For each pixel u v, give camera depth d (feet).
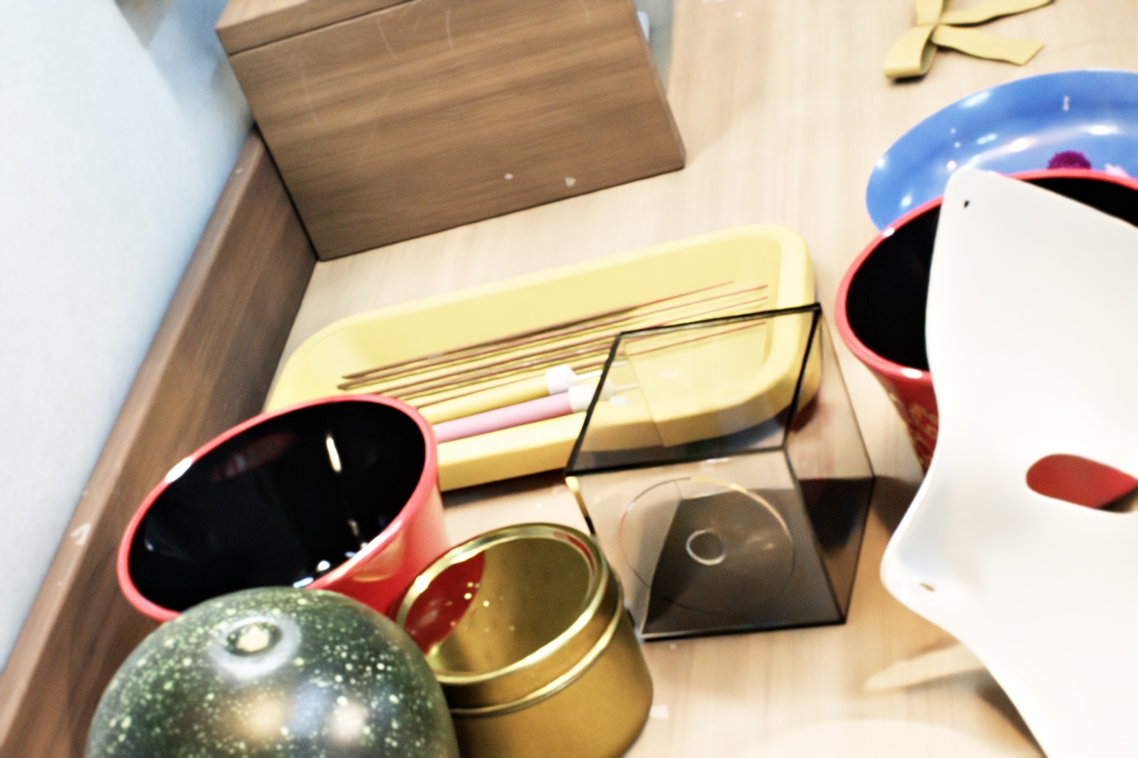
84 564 2.445
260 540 2.514
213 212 3.112
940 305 2.009
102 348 2.714
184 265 3.012
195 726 1.846
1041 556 2.020
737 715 2.179
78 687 2.369
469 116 3.189
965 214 1.987
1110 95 2.759
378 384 2.978
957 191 1.975
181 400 2.792
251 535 2.508
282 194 3.294
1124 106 2.749
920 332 2.376
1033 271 2.021
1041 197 1.992
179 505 2.456
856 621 2.235
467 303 2.958
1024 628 2.023
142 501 2.622
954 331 2.021
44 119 2.686
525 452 2.606
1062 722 1.969
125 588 2.289
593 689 2.123
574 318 2.912
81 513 2.517
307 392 2.942
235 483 2.497
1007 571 2.027
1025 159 2.807
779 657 2.231
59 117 2.728
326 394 2.976
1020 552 2.022
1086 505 2.193
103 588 2.477
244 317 3.052
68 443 2.574
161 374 2.753
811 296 2.716
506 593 2.184
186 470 2.465
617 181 3.232
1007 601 2.029
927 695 2.106
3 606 2.346
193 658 1.902
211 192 3.158
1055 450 2.009
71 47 2.801
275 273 3.200
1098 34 3.120
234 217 3.093
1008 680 2.009
